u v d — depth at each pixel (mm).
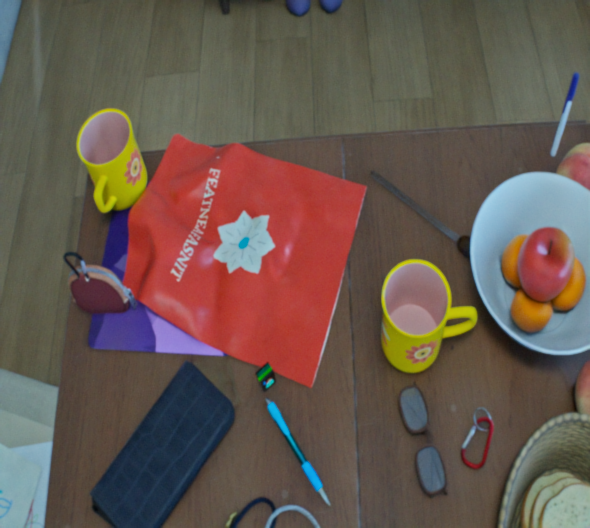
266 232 968
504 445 823
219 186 1016
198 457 833
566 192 881
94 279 883
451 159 1015
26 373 1779
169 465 832
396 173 1013
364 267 951
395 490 815
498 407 845
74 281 889
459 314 815
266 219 976
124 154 953
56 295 1875
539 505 750
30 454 1169
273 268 948
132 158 977
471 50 2115
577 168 902
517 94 2023
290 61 2162
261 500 821
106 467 861
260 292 940
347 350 901
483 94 2034
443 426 843
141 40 2274
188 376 881
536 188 892
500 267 913
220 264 970
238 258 959
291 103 2086
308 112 2065
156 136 2084
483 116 1998
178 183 1028
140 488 822
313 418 865
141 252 971
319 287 939
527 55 2087
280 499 824
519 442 823
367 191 1004
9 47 2325
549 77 2041
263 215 979
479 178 996
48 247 1948
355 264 954
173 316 921
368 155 1032
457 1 2214
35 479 1140
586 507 726
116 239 1008
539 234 819
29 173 2075
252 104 2100
